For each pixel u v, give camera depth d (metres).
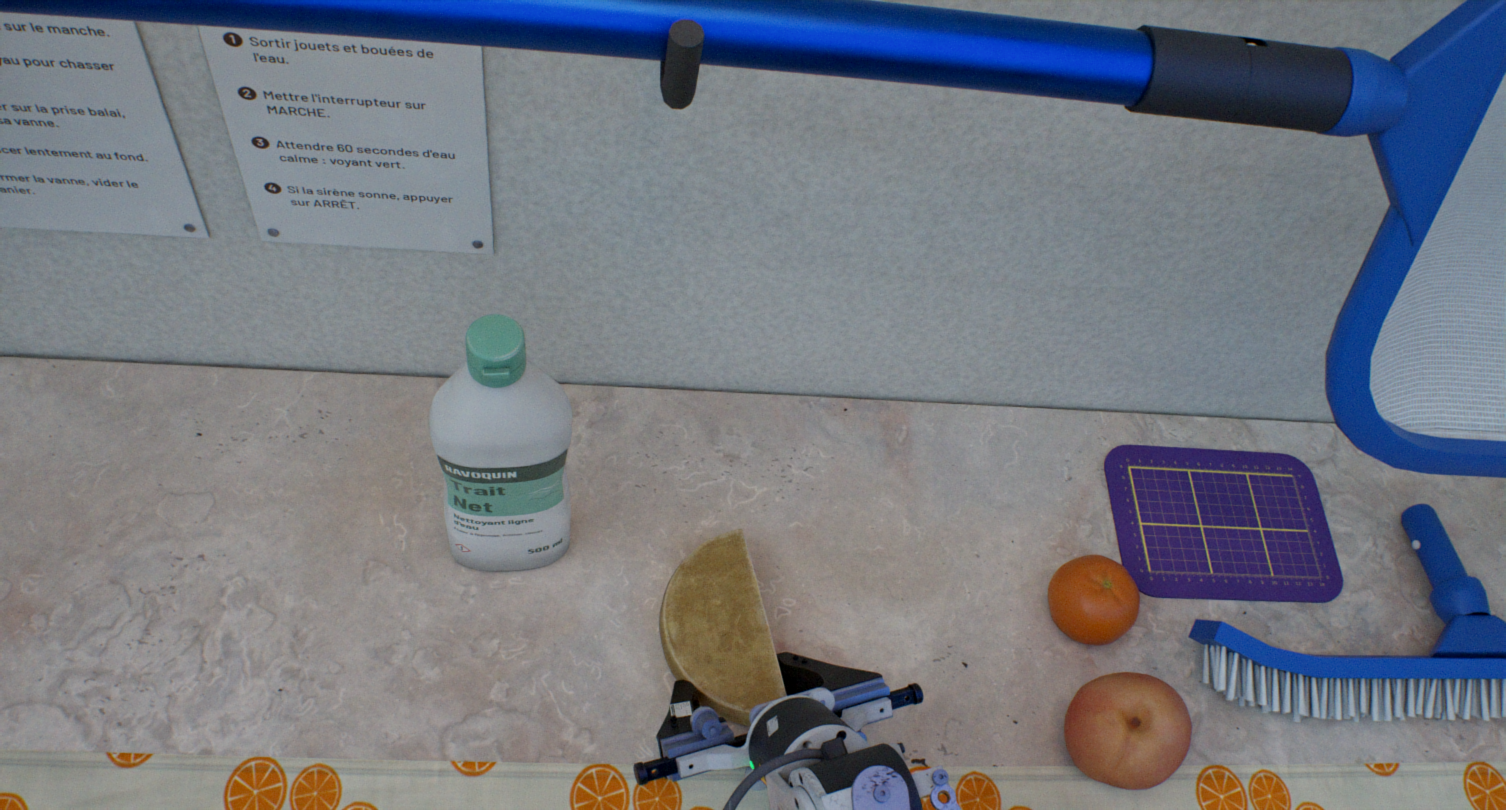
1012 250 0.816
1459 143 0.543
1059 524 0.920
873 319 0.877
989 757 0.815
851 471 0.919
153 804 0.721
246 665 0.775
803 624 0.847
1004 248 0.814
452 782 0.755
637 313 0.862
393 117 0.691
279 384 0.888
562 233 0.787
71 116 0.678
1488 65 0.520
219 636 0.783
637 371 0.923
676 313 0.863
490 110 0.694
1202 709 0.855
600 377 0.928
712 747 0.703
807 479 0.910
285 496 0.842
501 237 0.788
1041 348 0.914
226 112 0.681
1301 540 0.941
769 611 0.849
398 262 0.805
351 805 0.739
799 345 0.901
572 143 0.719
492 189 0.749
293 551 0.821
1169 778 0.823
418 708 0.777
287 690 0.771
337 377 0.898
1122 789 0.815
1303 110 0.518
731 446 0.915
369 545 0.832
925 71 0.498
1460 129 0.538
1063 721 0.836
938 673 0.842
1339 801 0.831
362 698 0.776
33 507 0.810
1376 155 0.556
